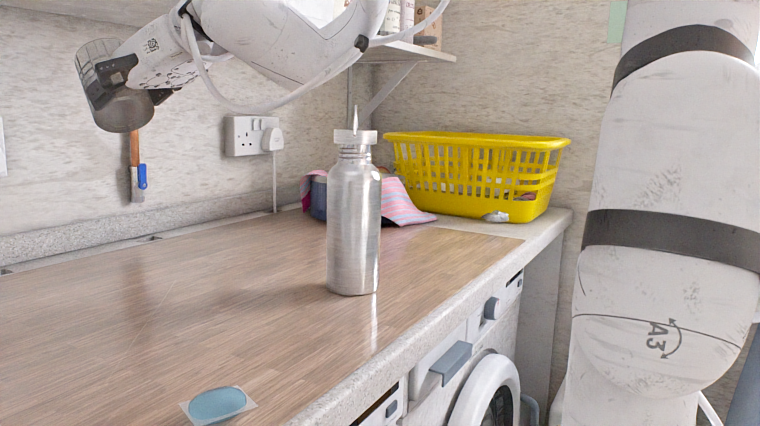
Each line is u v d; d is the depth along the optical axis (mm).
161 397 441
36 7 761
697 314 279
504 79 1458
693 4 322
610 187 293
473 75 1499
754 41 330
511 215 1192
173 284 719
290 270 798
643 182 281
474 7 1471
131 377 471
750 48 328
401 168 1292
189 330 575
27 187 810
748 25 323
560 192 1425
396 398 701
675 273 279
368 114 1535
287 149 1344
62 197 860
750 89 262
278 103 513
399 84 1618
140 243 936
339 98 1518
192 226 1079
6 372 470
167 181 1037
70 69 847
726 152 264
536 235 1092
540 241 1093
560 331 1477
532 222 1221
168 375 477
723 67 267
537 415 1176
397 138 1259
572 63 1365
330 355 528
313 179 1155
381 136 1674
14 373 469
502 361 1038
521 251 967
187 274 764
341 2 1077
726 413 1297
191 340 550
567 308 1459
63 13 810
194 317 610
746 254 264
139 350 524
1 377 461
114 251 868
